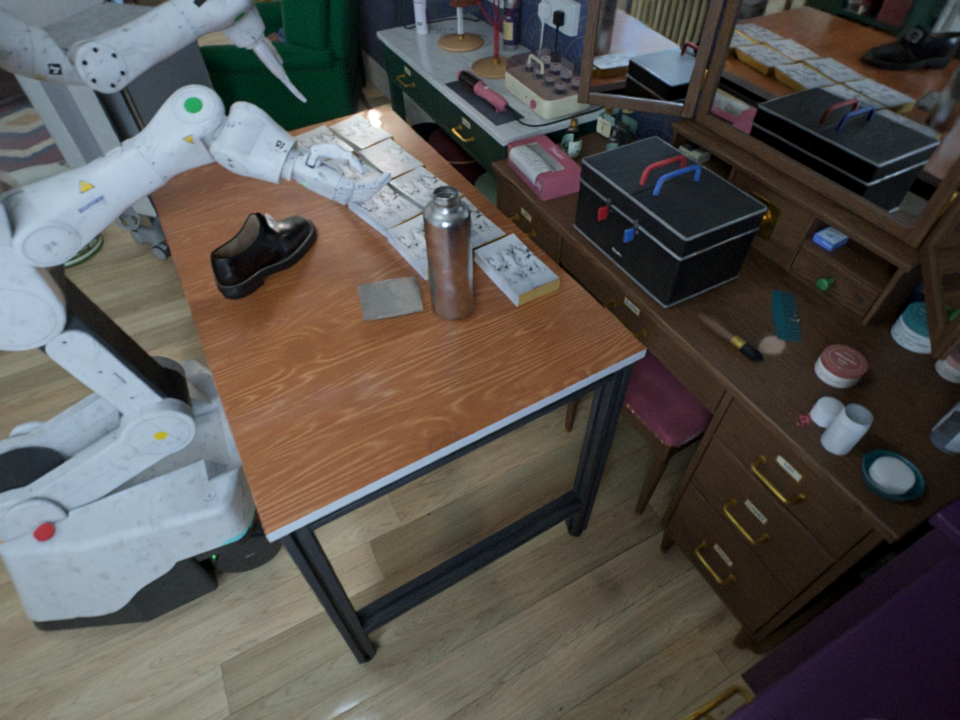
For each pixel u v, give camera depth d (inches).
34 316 39.38
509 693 54.59
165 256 99.83
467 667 56.19
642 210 44.96
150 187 35.72
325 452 36.45
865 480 35.82
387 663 56.57
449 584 54.12
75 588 53.11
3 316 38.43
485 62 76.09
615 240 49.61
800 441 38.38
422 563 63.29
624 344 42.22
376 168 58.45
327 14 98.46
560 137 67.59
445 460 38.37
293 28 100.12
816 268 47.38
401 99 93.54
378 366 41.28
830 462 37.25
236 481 54.55
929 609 26.93
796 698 24.60
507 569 62.61
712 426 46.26
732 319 46.32
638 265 47.97
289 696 54.81
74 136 82.72
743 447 43.79
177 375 54.79
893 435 38.54
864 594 37.28
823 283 45.93
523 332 43.28
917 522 34.37
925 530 53.06
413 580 53.29
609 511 66.96
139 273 98.61
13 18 38.46
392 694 54.76
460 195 54.04
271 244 46.96
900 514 34.73
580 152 64.90
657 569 62.27
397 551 64.26
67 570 51.53
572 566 62.68
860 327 45.41
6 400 80.25
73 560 50.81
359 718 53.49
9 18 38.18
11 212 32.59
